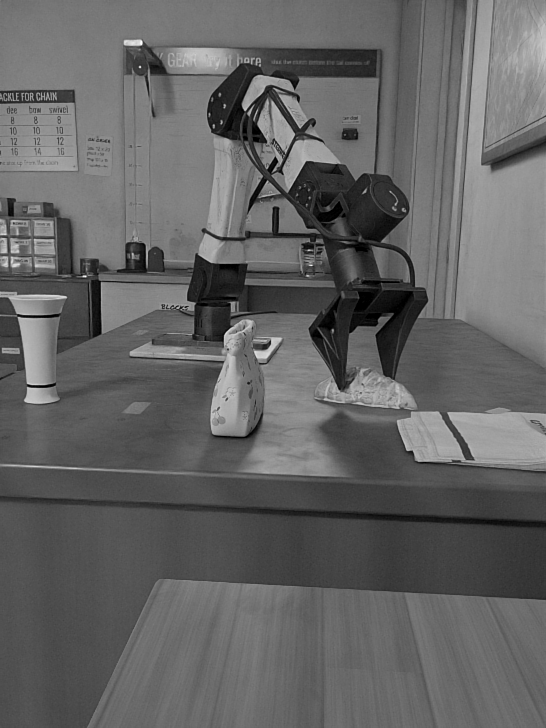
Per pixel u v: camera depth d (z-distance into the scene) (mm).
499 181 1471
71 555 610
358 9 3509
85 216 3788
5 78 3682
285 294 3762
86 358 1077
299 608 370
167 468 584
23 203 3617
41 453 615
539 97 1148
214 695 298
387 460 620
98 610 618
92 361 1054
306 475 576
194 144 3646
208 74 3575
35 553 612
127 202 3723
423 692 304
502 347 1297
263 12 3541
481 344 1328
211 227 1110
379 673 316
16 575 617
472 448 637
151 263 3393
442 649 336
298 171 894
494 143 1436
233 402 661
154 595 379
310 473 581
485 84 1631
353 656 329
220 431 672
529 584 588
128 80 3609
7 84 3687
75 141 3712
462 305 1798
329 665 321
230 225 1089
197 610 365
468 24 1783
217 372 994
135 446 642
